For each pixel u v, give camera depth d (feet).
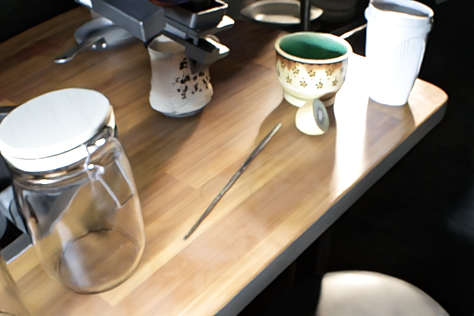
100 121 1.131
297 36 2.056
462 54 7.631
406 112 2.095
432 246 4.841
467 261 4.719
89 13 2.994
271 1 3.965
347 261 4.735
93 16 2.948
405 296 2.617
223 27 1.766
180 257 1.588
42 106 1.198
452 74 7.117
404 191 5.340
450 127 6.149
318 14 3.744
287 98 2.126
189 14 1.644
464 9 9.179
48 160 1.097
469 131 6.109
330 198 1.740
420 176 5.502
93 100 1.195
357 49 7.550
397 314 2.546
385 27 1.797
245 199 1.744
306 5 3.265
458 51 7.700
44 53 2.623
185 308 1.469
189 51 1.738
